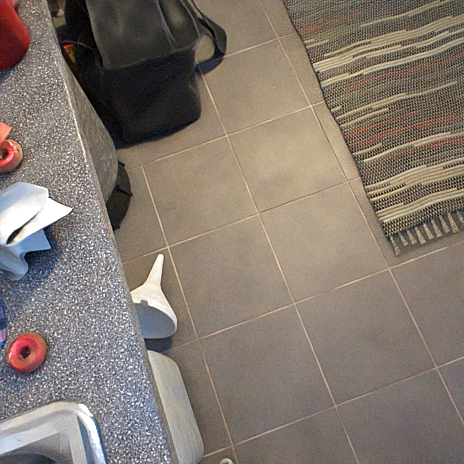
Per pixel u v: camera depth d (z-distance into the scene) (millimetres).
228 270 1434
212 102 1622
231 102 1617
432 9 1669
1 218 463
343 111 1563
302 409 1297
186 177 1541
